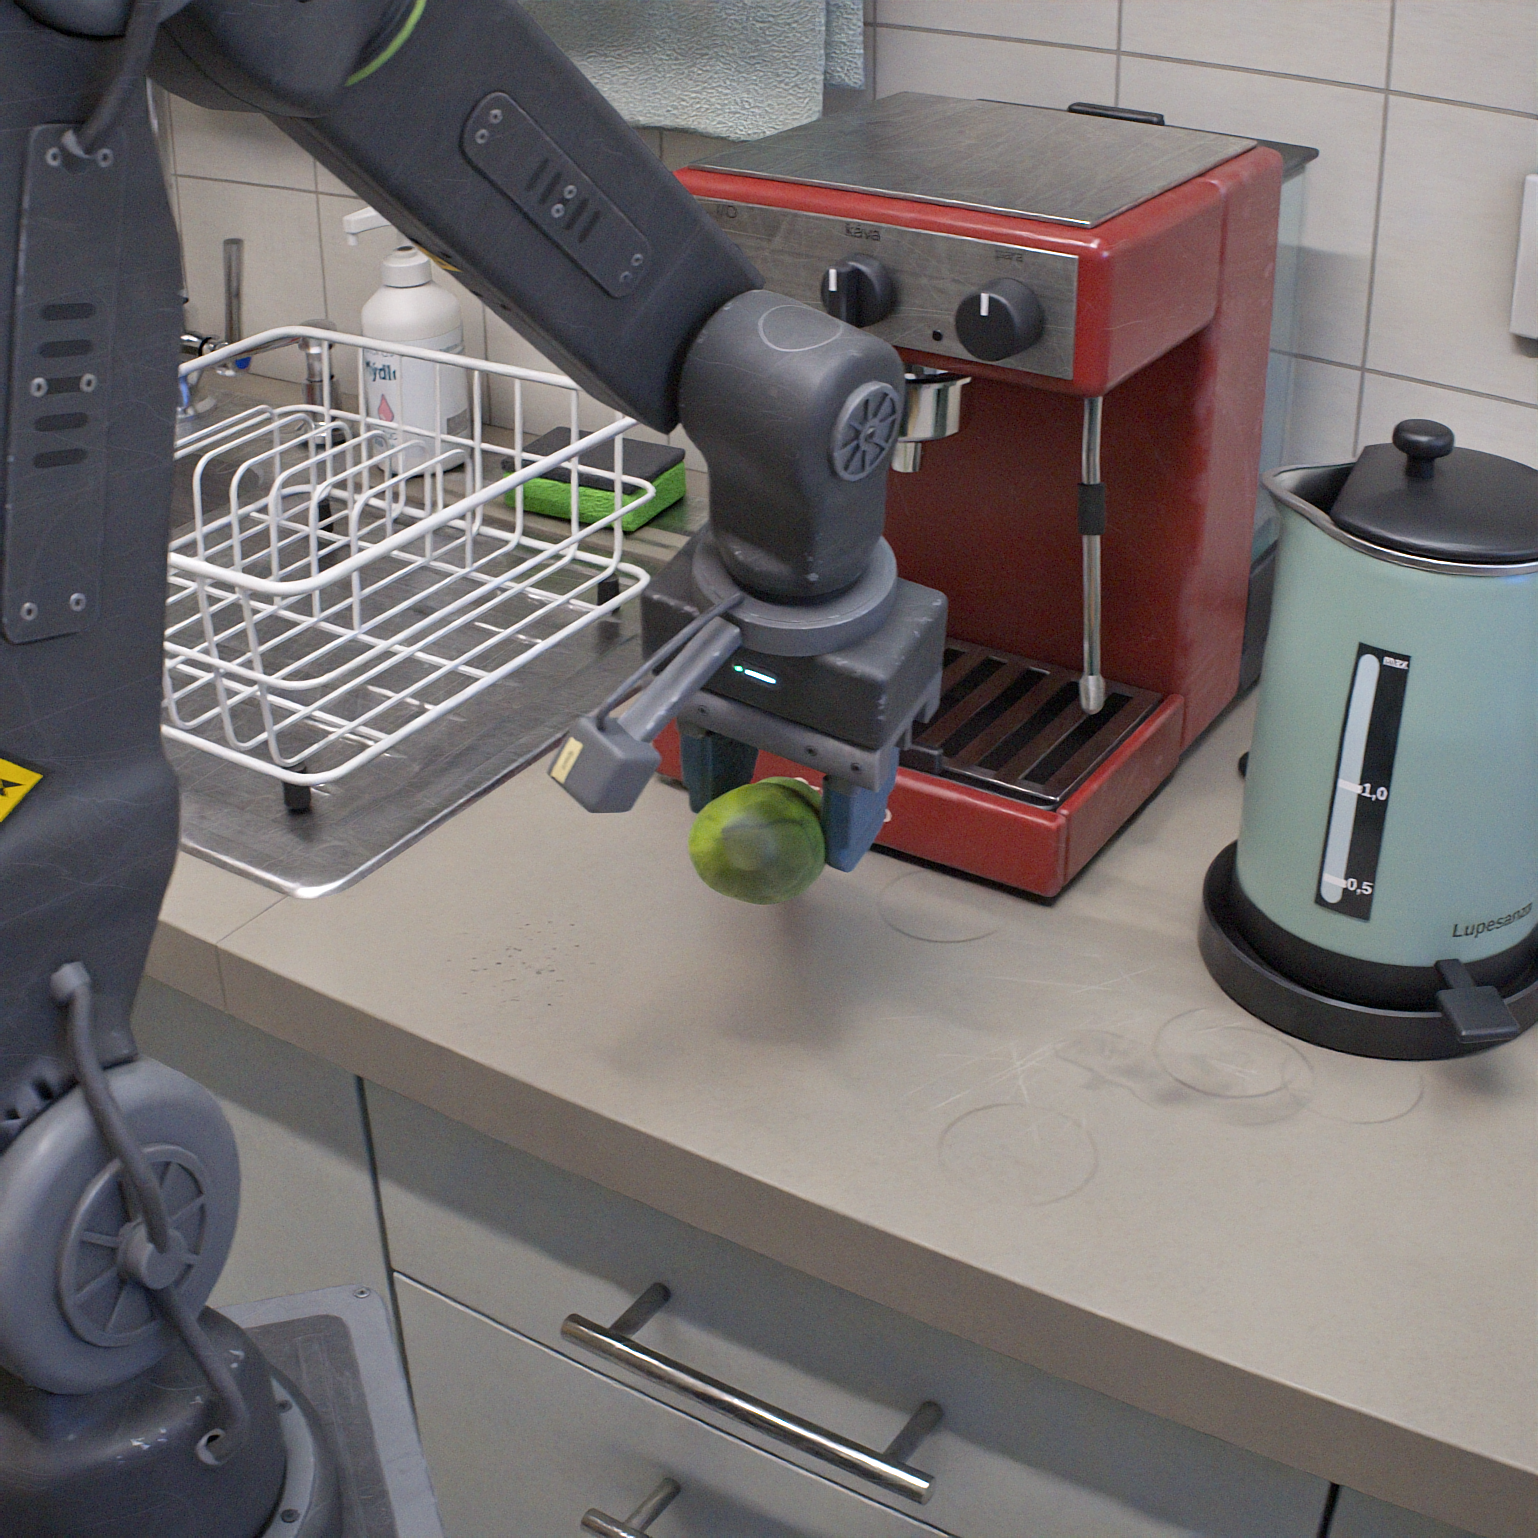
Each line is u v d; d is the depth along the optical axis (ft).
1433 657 2.413
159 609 1.567
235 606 3.890
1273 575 3.447
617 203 2.006
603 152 1.953
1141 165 2.836
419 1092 2.750
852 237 2.707
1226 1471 2.348
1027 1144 2.493
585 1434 3.045
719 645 2.283
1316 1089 2.571
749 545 2.292
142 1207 1.561
